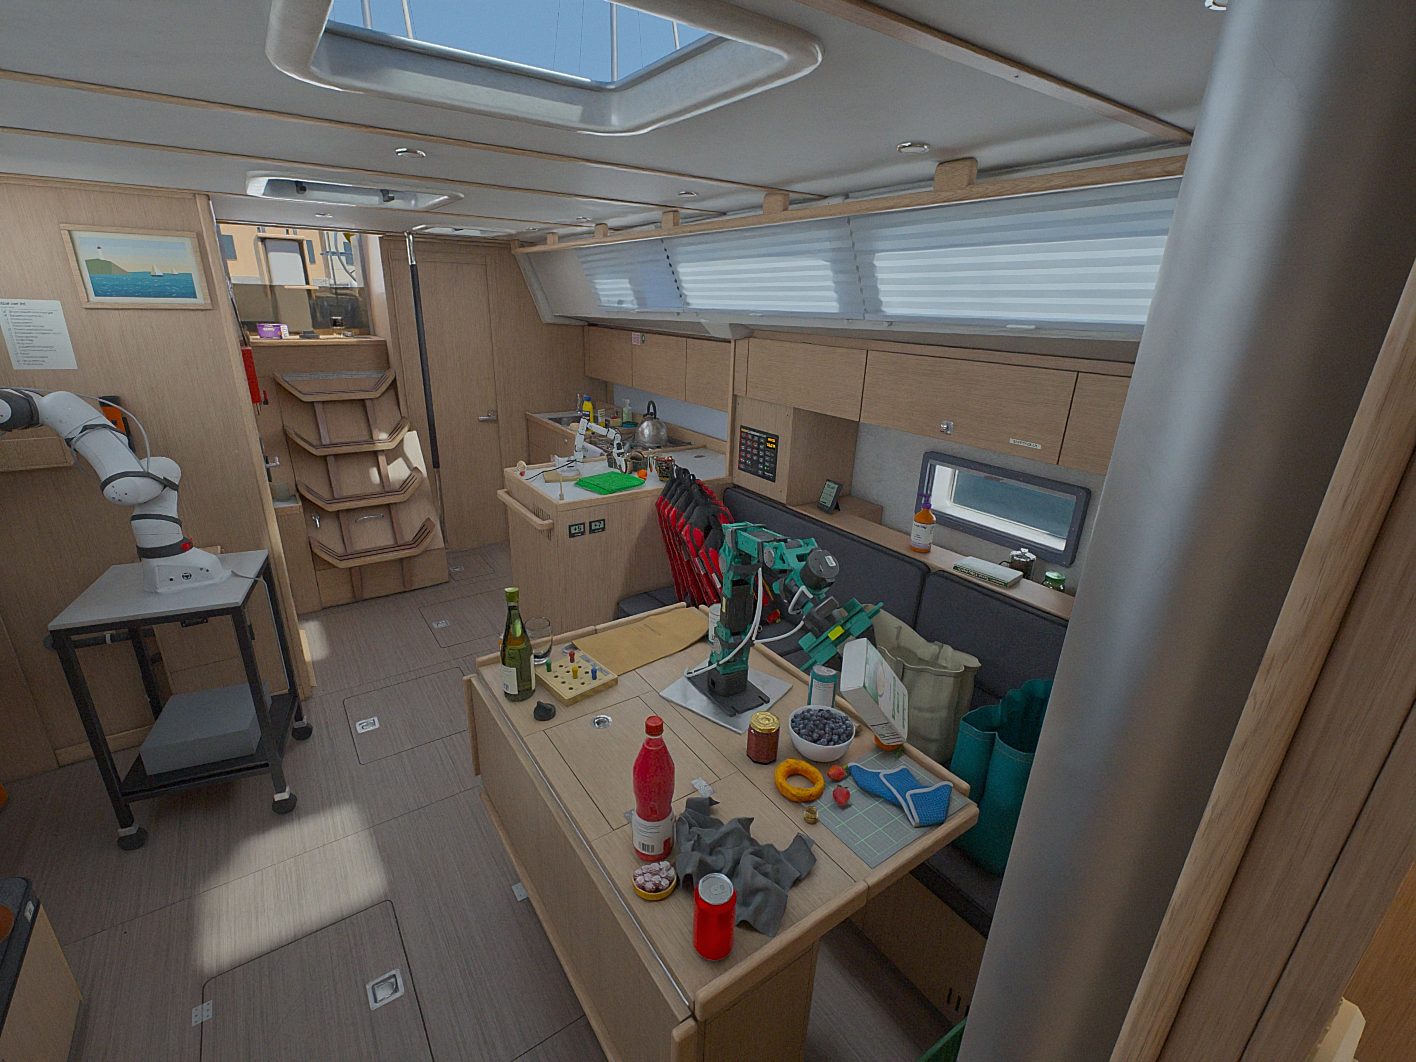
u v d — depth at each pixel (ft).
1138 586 0.983
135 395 7.127
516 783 4.982
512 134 3.962
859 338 7.320
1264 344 0.817
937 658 6.250
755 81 2.742
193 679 8.024
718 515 8.521
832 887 3.709
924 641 6.396
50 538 7.080
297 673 8.973
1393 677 0.604
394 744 8.266
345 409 12.410
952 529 8.186
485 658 5.791
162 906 6.035
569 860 4.145
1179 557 0.932
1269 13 0.765
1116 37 2.287
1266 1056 0.745
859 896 3.616
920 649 6.381
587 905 3.988
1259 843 0.715
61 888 6.184
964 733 4.870
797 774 4.585
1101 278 4.352
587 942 4.127
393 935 5.828
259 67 2.871
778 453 8.737
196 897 6.133
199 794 7.367
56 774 7.601
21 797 7.250
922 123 3.454
